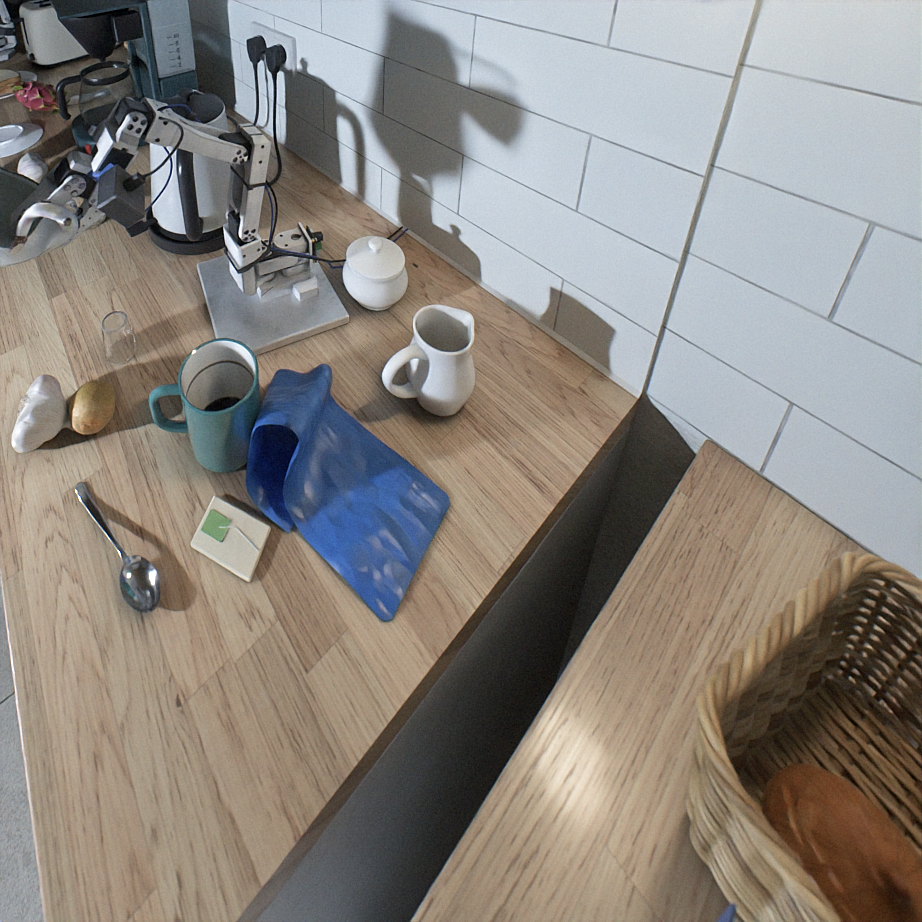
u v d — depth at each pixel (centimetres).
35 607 42.8
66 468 52.6
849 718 35.3
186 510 48.7
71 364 63.6
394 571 43.3
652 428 57.1
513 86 60.1
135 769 34.9
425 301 69.7
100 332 67.8
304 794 33.6
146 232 85.8
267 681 38.3
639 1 47.0
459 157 69.8
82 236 85.7
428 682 39.2
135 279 76.1
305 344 64.5
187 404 48.7
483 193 67.8
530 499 48.0
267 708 37.1
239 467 51.4
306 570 44.1
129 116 51.8
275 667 38.9
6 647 104.1
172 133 54.2
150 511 48.7
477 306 68.5
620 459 61.5
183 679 38.6
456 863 31.0
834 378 42.6
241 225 63.2
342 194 92.5
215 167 78.8
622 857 30.9
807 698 35.8
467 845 31.6
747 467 49.5
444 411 54.3
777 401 46.4
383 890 49.5
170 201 79.1
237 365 55.7
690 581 42.2
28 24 154.7
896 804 31.9
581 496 52.9
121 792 34.0
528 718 72.9
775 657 30.5
